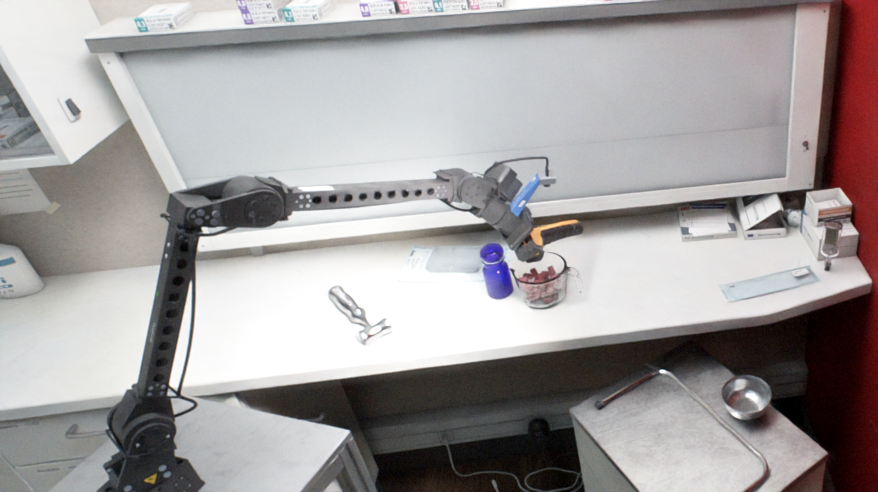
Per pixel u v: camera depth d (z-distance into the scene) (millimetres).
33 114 1279
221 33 1381
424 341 1512
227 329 1563
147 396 1052
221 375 1440
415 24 1429
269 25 1385
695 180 1771
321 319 1584
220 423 1280
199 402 1326
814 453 1393
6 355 1509
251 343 1521
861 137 1635
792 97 1670
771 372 2313
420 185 1303
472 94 1555
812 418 2343
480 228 1880
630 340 1541
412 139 1592
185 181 1563
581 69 1563
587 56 1548
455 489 2285
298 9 1380
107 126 1449
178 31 1365
